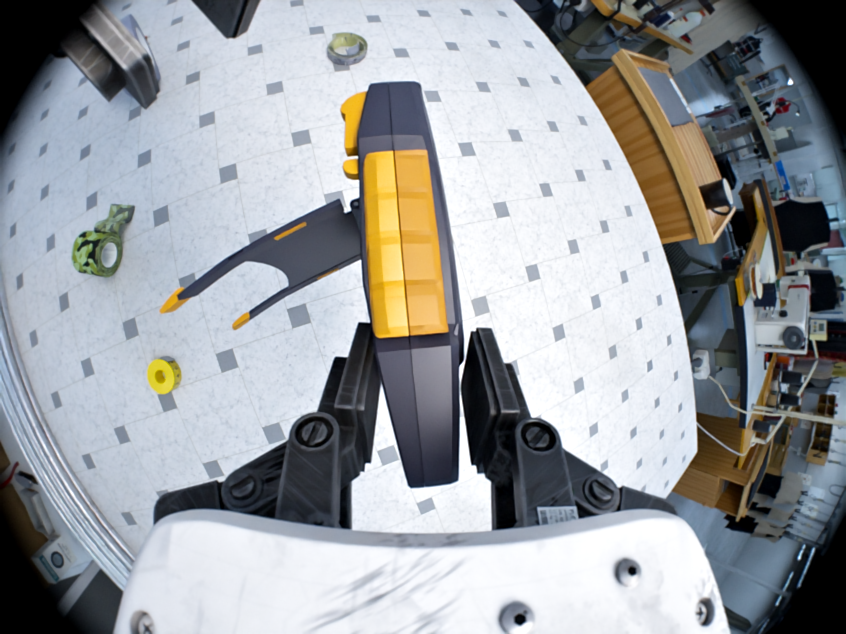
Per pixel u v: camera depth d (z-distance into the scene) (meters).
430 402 0.086
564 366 0.446
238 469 0.058
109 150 0.230
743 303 0.680
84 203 0.224
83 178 0.218
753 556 5.054
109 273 0.236
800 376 0.523
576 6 0.592
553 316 0.437
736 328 0.768
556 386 0.442
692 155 0.596
